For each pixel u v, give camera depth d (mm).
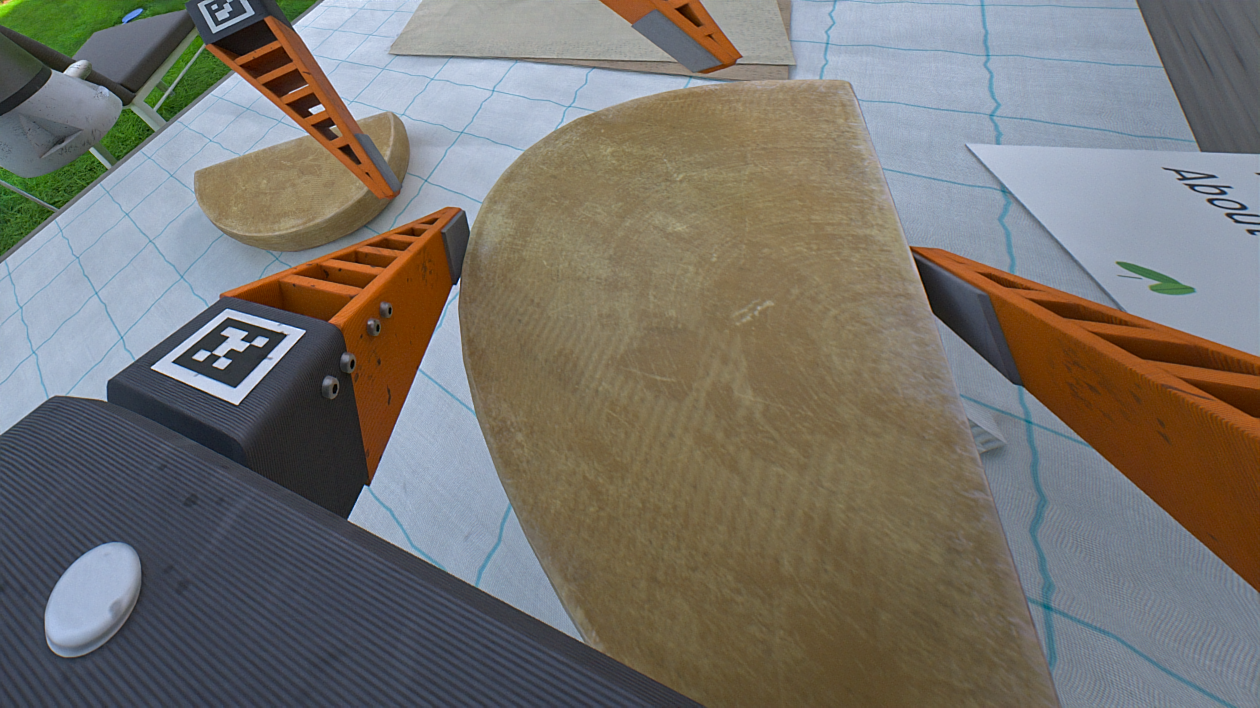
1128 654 85
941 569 51
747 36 233
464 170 234
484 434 79
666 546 61
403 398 74
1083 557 93
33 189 1667
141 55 1272
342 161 112
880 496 57
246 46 147
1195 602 86
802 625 52
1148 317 114
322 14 464
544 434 75
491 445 77
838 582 53
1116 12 177
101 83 1118
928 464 57
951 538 52
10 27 4607
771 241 81
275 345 61
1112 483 99
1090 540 94
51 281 285
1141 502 96
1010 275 67
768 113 100
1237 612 84
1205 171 132
